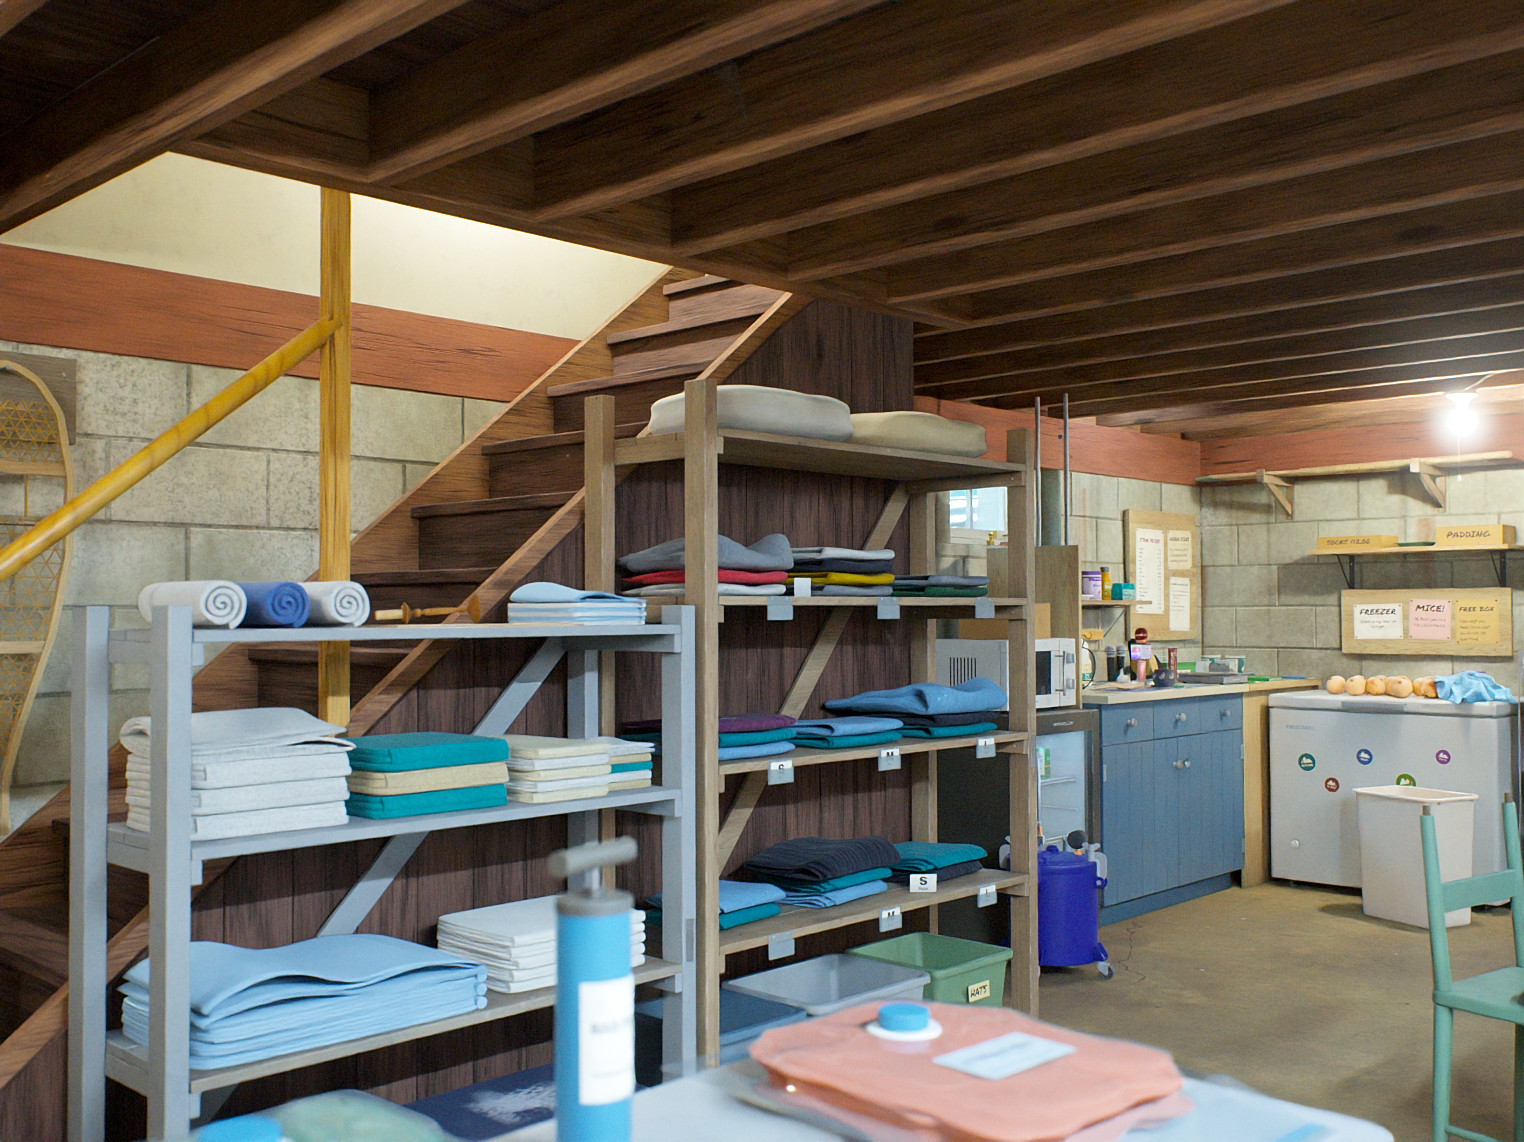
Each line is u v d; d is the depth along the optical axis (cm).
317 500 389.1
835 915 340.2
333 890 290.9
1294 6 242.3
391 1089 299.4
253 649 366.8
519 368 437.3
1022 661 395.1
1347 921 576.3
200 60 251.1
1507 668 641.1
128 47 268.1
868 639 411.4
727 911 323.8
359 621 258.0
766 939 319.0
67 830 327.5
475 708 315.9
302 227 387.3
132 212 355.1
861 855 355.8
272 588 246.5
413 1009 258.2
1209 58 252.7
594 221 330.9
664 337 441.2
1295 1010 448.7
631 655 348.1
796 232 374.8
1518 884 318.7
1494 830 586.8
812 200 316.4
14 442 334.8
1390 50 231.4
